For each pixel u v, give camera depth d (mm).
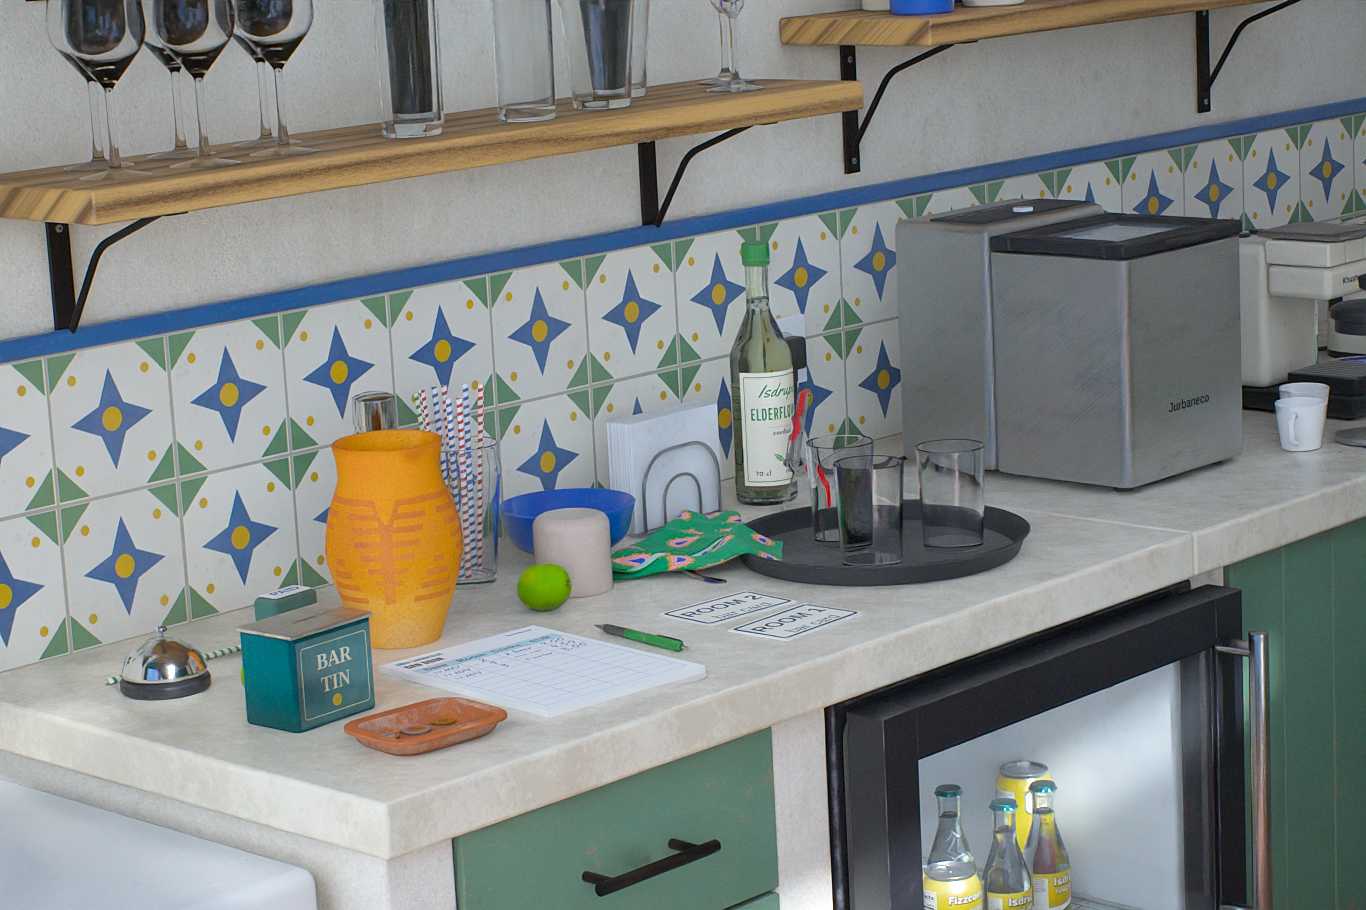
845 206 3888
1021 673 3126
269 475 3278
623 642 3055
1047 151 4200
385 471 3027
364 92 3336
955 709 3055
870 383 3963
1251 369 4029
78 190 2827
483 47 3452
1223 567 3493
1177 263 3599
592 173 3592
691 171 3709
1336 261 3933
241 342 3234
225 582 3250
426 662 2993
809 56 3839
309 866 2696
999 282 3653
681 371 3712
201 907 2571
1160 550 3342
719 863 2920
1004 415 3683
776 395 3607
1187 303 3621
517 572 3368
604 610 3184
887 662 3030
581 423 3601
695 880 2899
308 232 3300
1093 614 3315
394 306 3380
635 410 3662
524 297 3517
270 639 2795
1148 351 3574
